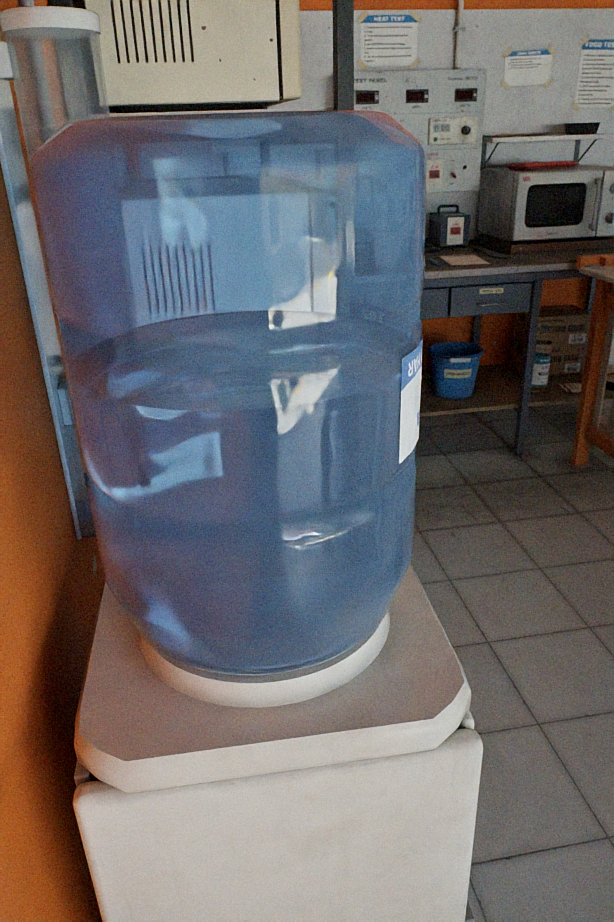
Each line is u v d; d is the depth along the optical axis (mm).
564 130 3228
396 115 2900
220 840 551
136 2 1124
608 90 3185
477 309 2851
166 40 1153
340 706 550
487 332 3603
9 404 618
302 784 538
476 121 2950
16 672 558
